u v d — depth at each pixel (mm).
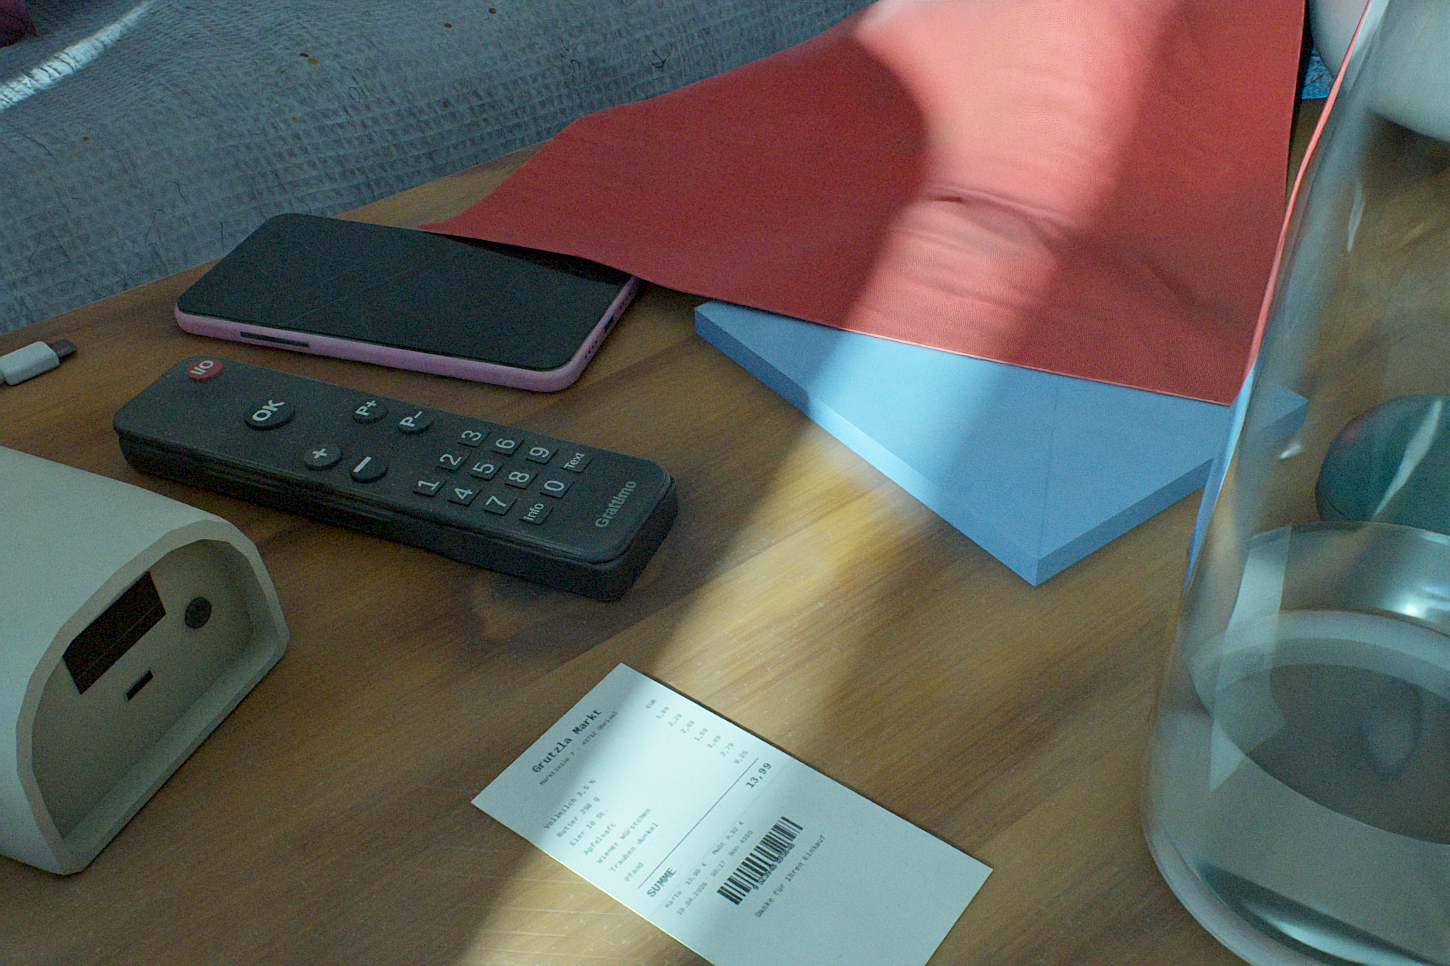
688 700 368
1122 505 405
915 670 373
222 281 517
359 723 367
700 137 612
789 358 467
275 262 526
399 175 742
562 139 615
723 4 847
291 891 329
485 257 523
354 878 331
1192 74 581
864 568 404
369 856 335
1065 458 422
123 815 343
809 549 411
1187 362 454
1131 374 451
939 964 308
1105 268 504
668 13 818
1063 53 578
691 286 501
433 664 382
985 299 487
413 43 754
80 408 478
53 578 319
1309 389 460
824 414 450
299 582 409
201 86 708
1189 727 287
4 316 637
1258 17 581
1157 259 519
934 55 613
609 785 348
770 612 392
